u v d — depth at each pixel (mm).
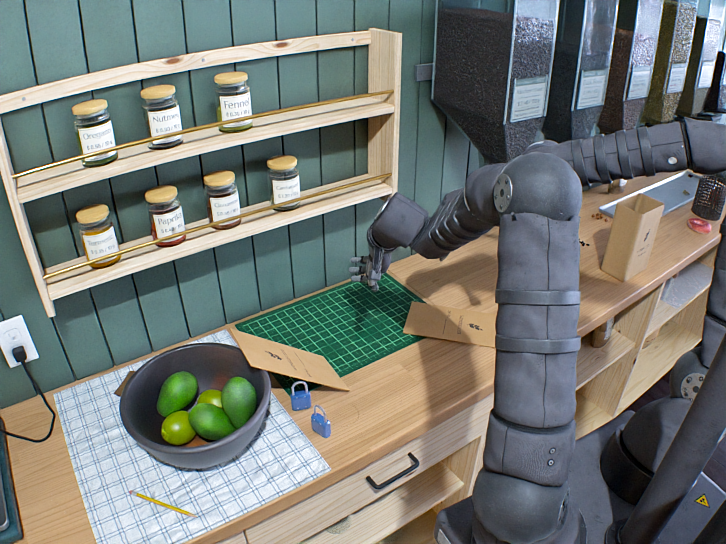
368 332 1297
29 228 913
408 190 1469
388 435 1033
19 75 800
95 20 836
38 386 1079
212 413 941
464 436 1265
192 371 1055
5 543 757
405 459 1151
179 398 974
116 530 828
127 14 864
